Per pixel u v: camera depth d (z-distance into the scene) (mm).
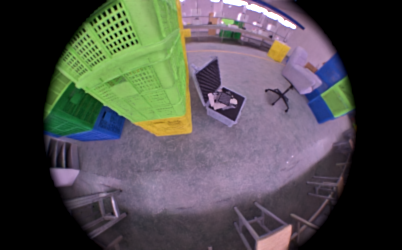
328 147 726
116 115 831
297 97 1287
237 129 936
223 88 1017
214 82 863
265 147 835
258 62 1881
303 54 440
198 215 563
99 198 335
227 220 529
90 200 251
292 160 736
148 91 294
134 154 802
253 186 664
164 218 533
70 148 609
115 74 179
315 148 762
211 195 651
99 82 174
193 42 2630
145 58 171
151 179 701
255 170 734
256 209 551
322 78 759
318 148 753
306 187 542
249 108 1071
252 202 591
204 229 493
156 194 639
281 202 537
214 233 469
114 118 796
